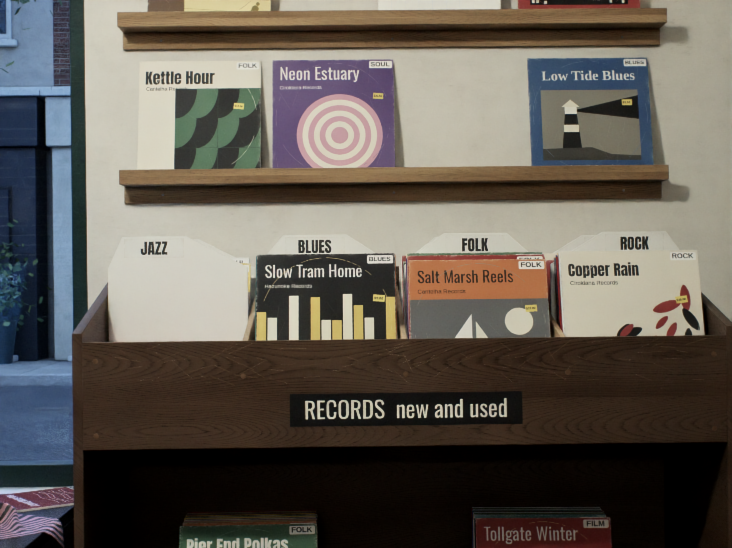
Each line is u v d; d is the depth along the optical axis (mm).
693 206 3197
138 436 2611
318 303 2752
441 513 3155
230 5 3123
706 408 2630
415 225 3186
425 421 2620
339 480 3150
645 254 2791
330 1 3181
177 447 2613
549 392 2625
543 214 3191
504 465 3157
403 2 3127
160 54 3174
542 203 3190
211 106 3148
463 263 2790
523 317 2752
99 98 3172
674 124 3195
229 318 2878
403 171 3100
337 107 3154
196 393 2613
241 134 3135
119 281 2874
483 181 3115
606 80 3176
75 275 3262
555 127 3149
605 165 3108
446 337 2736
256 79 3164
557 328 2744
